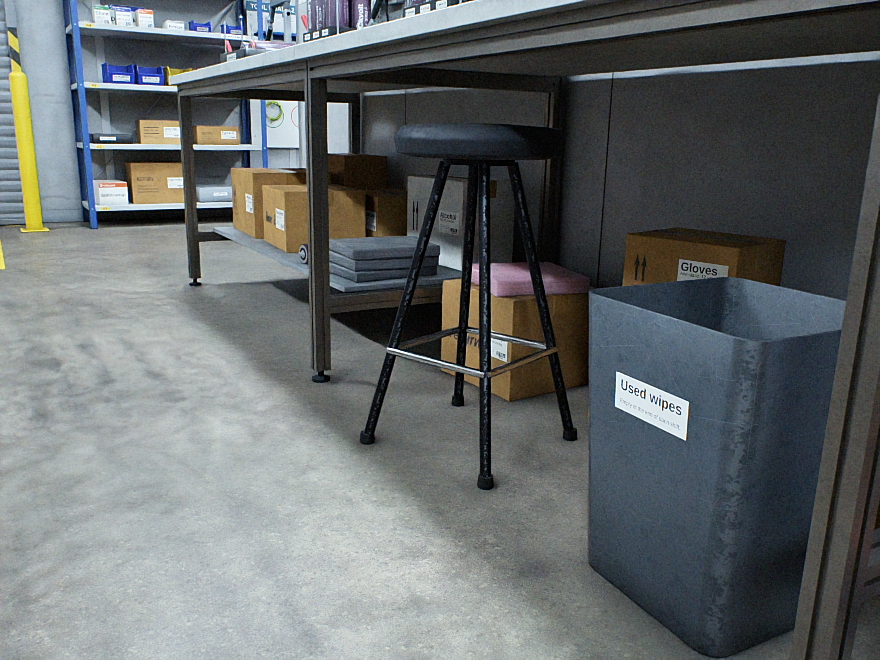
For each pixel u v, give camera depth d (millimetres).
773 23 1048
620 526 1052
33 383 1891
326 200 1839
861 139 1439
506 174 2437
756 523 892
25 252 3819
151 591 1054
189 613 1008
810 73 1513
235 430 1623
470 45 1186
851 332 694
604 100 2019
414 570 1119
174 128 4938
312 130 1783
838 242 1501
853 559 730
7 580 1073
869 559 763
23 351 2155
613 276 2062
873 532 739
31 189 4517
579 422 1710
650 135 1893
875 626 1012
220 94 2980
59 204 5024
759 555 913
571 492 1374
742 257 1373
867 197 668
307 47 1669
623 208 2002
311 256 1878
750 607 936
